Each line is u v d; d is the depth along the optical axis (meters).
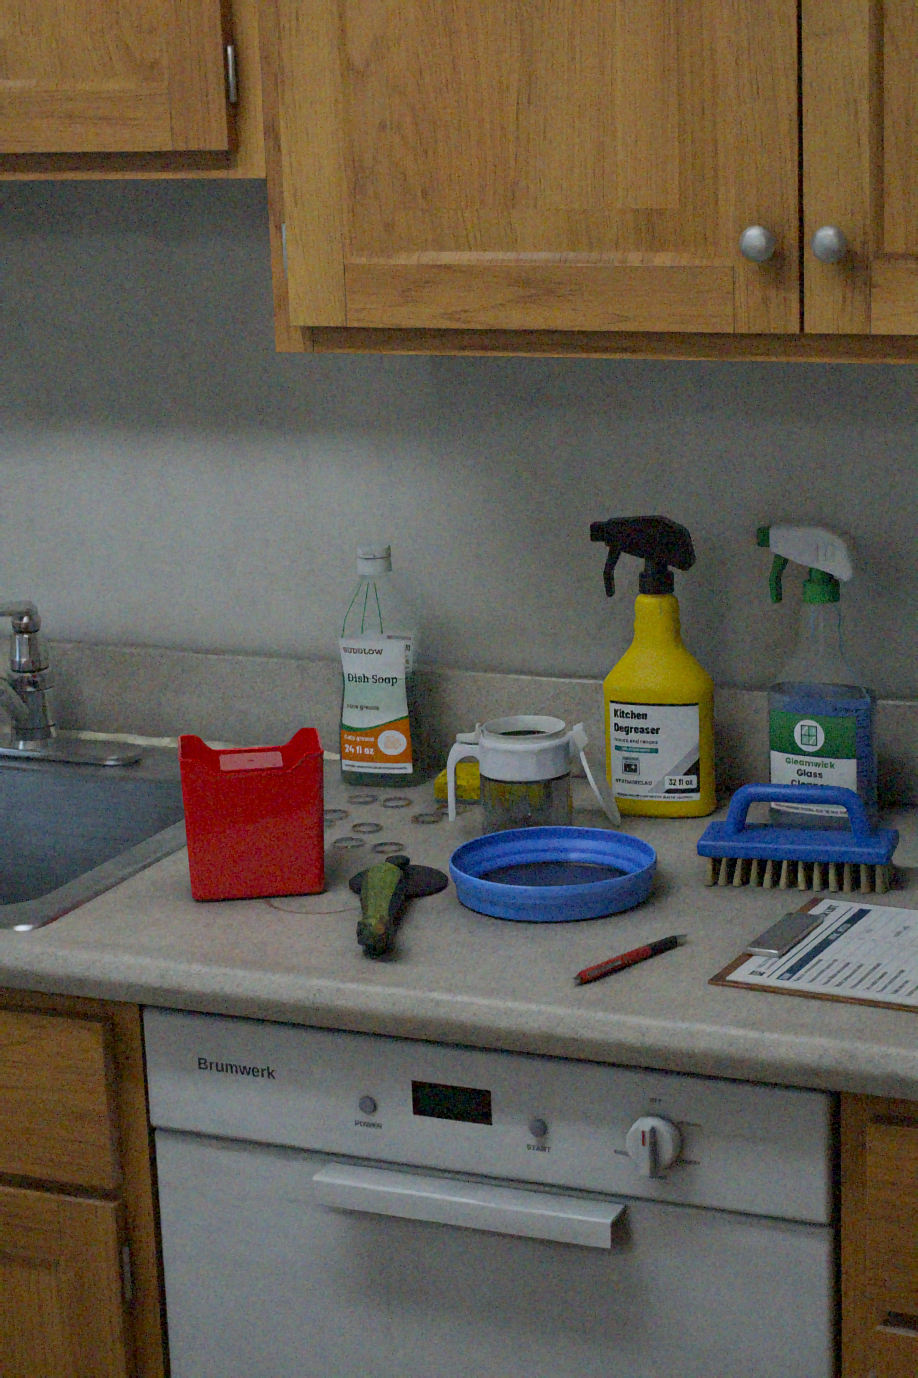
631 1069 2.233
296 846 2.508
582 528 2.817
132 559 3.037
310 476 2.927
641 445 2.772
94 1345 2.496
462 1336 2.359
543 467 2.819
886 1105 2.158
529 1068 2.267
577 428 2.795
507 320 2.445
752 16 2.297
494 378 2.818
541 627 2.860
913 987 2.227
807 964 2.287
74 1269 2.486
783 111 2.305
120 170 2.587
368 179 2.474
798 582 2.739
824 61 2.282
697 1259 2.252
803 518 2.722
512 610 2.869
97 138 2.566
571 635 2.849
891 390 2.658
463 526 2.870
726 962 2.313
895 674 2.720
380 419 2.880
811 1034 2.144
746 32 2.302
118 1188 2.471
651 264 2.381
